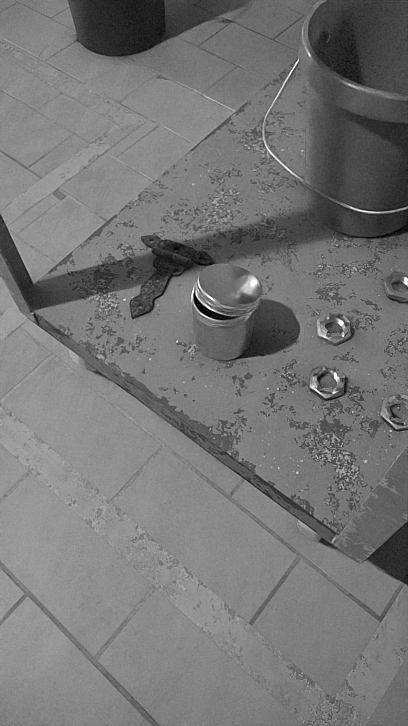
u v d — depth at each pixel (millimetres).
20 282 855
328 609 821
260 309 846
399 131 706
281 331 826
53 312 852
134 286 873
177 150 1323
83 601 834
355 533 626
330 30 802
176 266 885
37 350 1055
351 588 835
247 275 750
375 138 724
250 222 934
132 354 812
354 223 880
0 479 931
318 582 840
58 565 861
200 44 1536
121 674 786
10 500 913
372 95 663
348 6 792
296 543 869
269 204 954
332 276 874
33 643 808
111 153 1323
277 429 748
